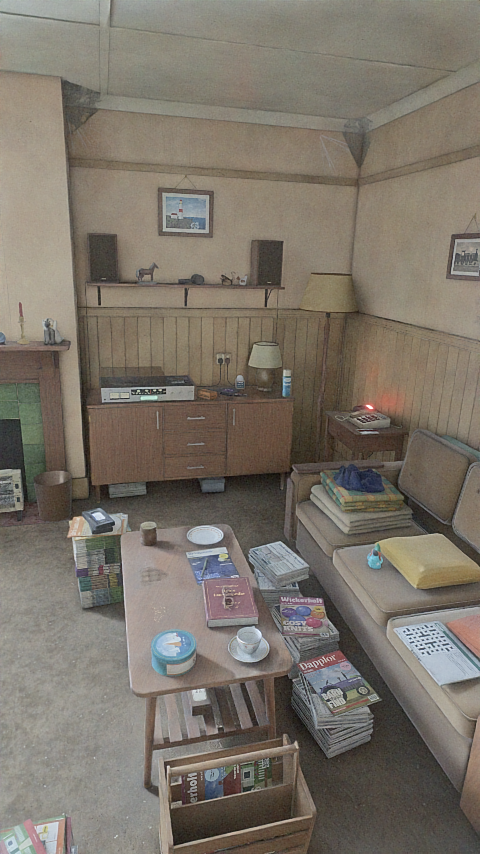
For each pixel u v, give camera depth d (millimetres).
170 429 3874
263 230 4081
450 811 1809
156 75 3108
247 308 4218
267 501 4059
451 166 3055
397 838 1719
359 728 2012
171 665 1735
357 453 3505
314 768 1946
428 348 3329
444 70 2862
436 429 3288
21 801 1795
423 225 3345
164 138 3731
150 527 2568
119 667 2389
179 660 1734
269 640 1929
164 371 4214
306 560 3063
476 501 2588
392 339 3743
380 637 2234
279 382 4475
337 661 2185
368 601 2278
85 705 2183
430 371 3319
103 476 3838
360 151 4078
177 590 2198
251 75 3053
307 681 2086
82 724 2095
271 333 4330
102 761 1946
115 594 2814
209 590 2145
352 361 4367
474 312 2919
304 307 3978
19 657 2427
